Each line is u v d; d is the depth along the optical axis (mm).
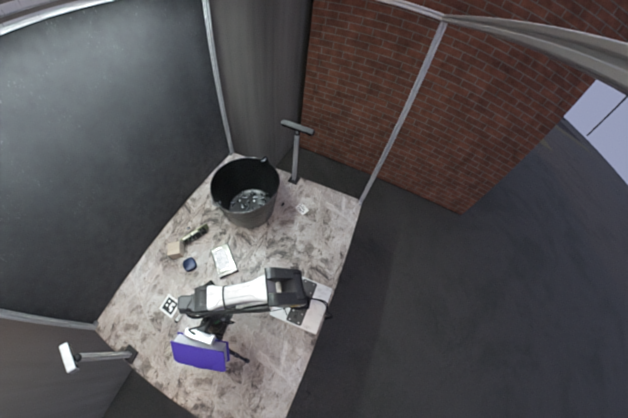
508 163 1477
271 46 1224
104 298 614
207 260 858
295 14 1262
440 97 1419
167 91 661
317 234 1019
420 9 425
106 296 624
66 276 444
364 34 1318
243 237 957
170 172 856
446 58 1187
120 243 665
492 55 1008
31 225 321
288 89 1767
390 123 1806
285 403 555
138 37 451
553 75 852
